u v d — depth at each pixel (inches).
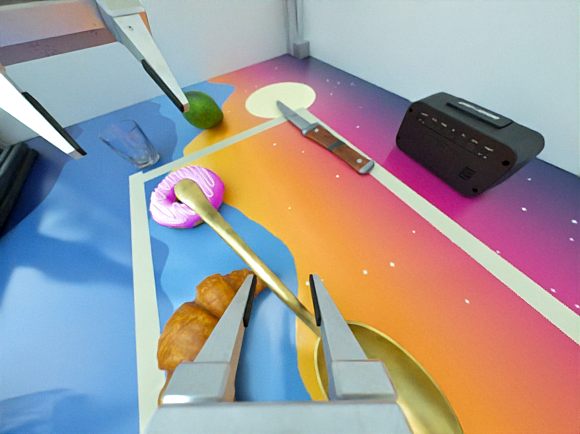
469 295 7.00
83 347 7.45
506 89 10.10
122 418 6.14
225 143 14.27
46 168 15.09
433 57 12.24
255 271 4.41
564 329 6.17
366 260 8.15
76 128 18.57
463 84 11.55
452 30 10.88
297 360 6.48
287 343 6.79
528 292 6.84
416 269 7.72
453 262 7.71
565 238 7.76
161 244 9.78
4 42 3.48
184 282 8.50
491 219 8.57
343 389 2.35
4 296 9.10
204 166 13.01
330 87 17.52
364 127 13.50
